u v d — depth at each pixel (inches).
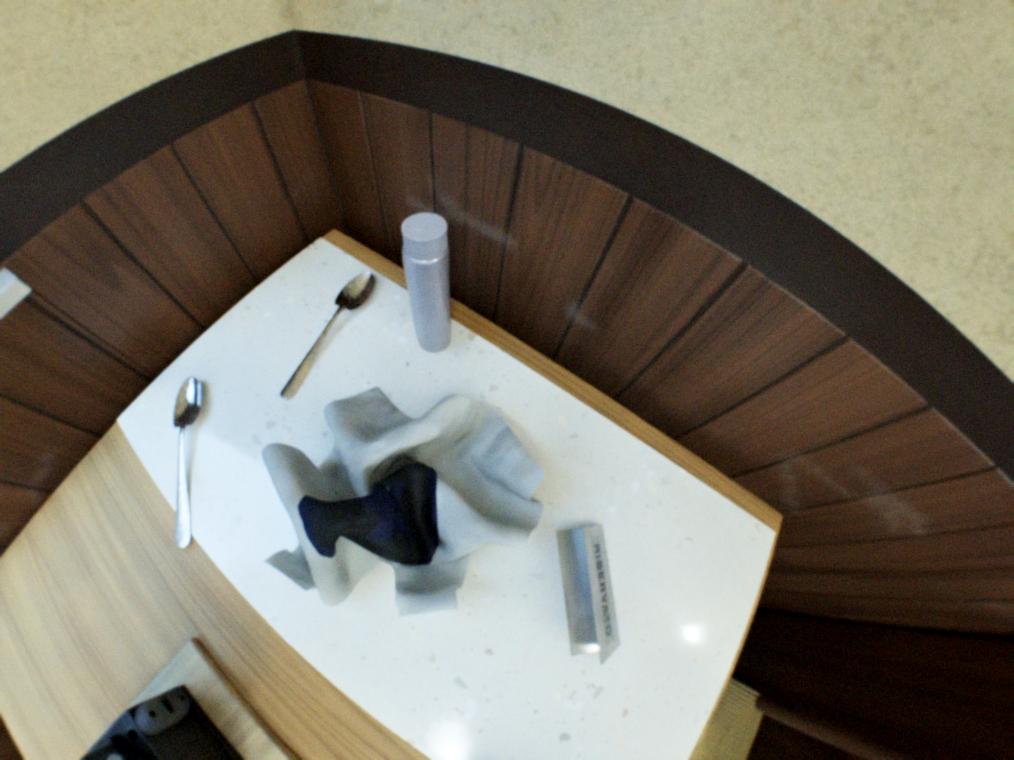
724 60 5.81
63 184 7.85
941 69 3.30
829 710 16.48
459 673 9.87
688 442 17.76
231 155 13.04
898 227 5.67
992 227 4.14
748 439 14.54
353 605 10.61
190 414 12.99
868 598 16.40
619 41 6.78
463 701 9.42
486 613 10.92
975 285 5.00
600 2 6.25
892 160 4.93
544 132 10.07
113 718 7.19
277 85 12.66
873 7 3.41
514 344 16.27
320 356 15.02
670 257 10.87
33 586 8.57
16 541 9.16
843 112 5.02
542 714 9.35
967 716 8.73
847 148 5.44
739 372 12.33
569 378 15.68
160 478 11.65
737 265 9.50
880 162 5.13
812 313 8.77
